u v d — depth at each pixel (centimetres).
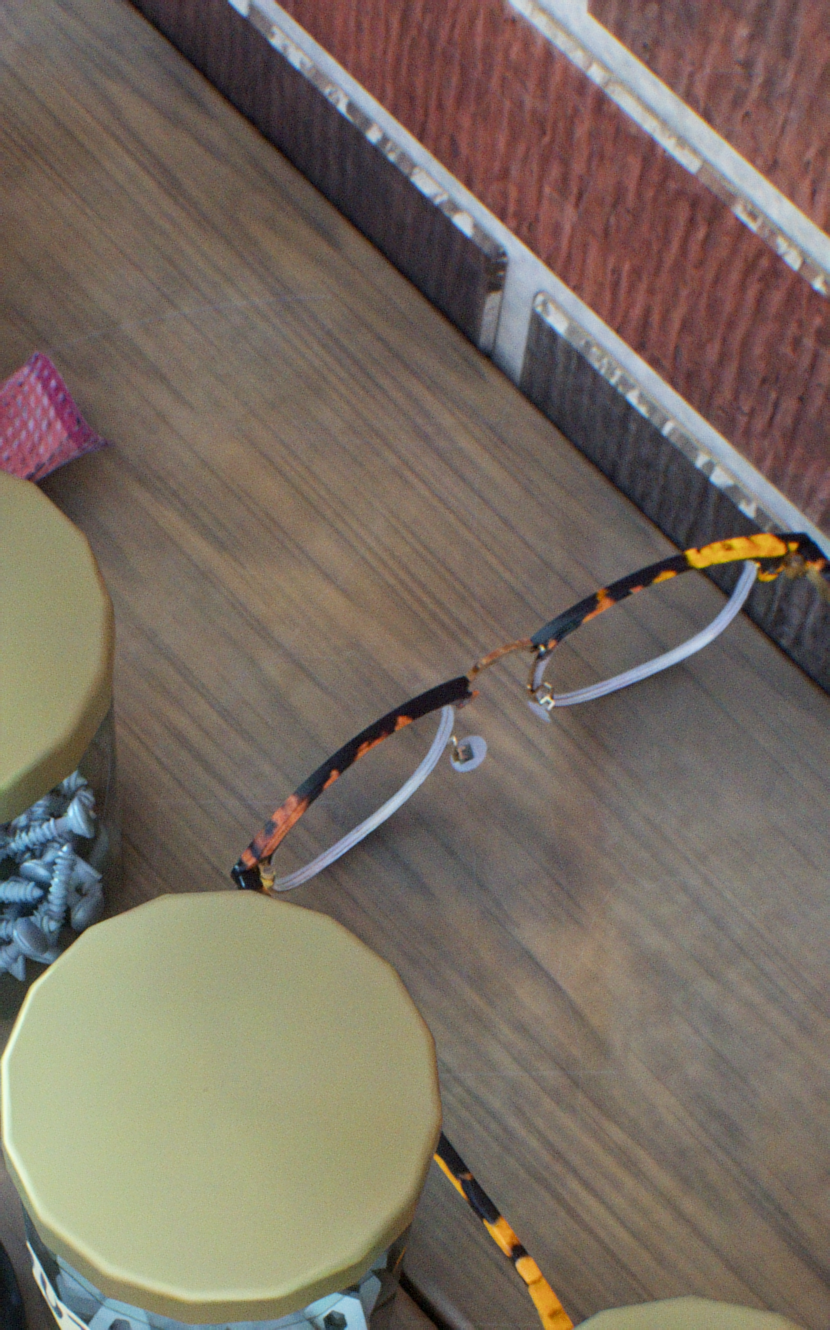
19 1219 52.9
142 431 59.4
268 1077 43.1
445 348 60.3
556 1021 54.5
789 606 56.6
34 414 56.9
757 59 46.4
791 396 51.9
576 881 55.6
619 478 59.0
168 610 57.8
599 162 52.3
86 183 61.8
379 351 60.2
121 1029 43.4
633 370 56.5
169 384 59.9
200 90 62.7
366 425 59.5
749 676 57.4
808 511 53.9
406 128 57.3
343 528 58.6
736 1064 54.2
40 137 62.2
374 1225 42.3
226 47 61.6
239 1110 42.9
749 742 56.8
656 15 48.0
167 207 61.6
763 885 55.6
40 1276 47.8
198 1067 43.2
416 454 59.3
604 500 58.9
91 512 58.7
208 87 62.8
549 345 57.9
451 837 56.0
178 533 58.5
